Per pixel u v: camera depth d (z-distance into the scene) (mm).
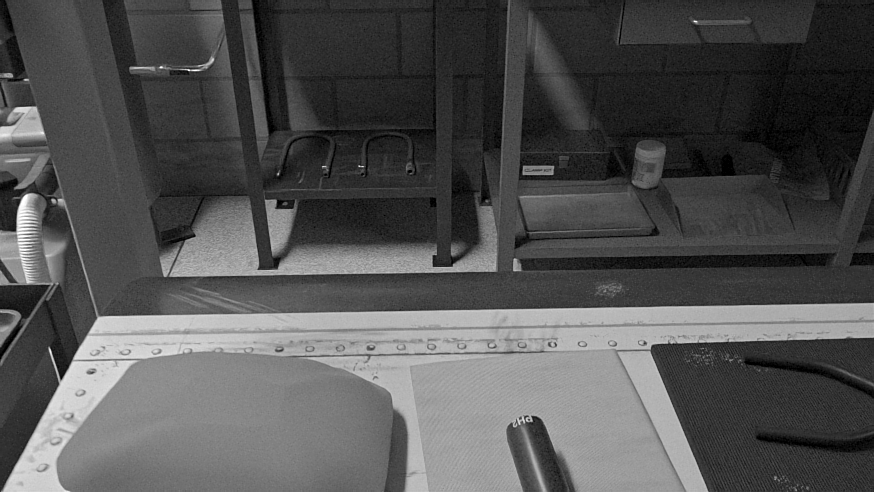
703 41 1749
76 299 1159
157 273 876
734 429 570
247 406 540
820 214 2159
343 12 2313
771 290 742
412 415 596
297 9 2305
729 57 2416
